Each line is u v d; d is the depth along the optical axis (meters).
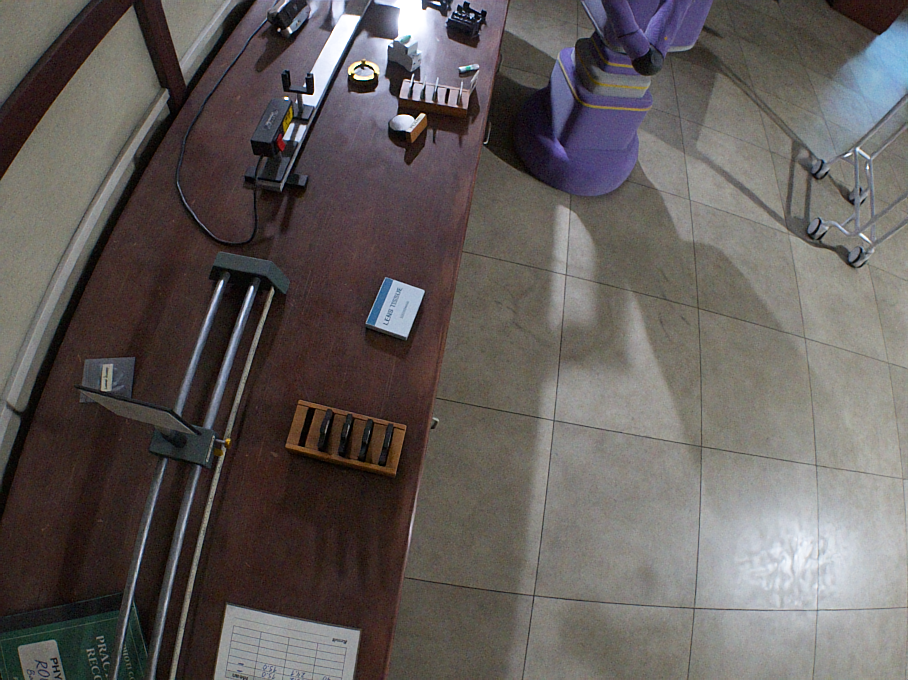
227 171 1.005
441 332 0.947
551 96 2.085
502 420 1.810
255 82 1.110
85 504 0.731
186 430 0.620
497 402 1.831
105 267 0.885
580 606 1.612
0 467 0.720
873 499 1.936
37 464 0.736
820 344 2.188
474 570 1.608
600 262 2.126
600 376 1.932
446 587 1.575
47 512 0.712
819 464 1.953
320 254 0.967
